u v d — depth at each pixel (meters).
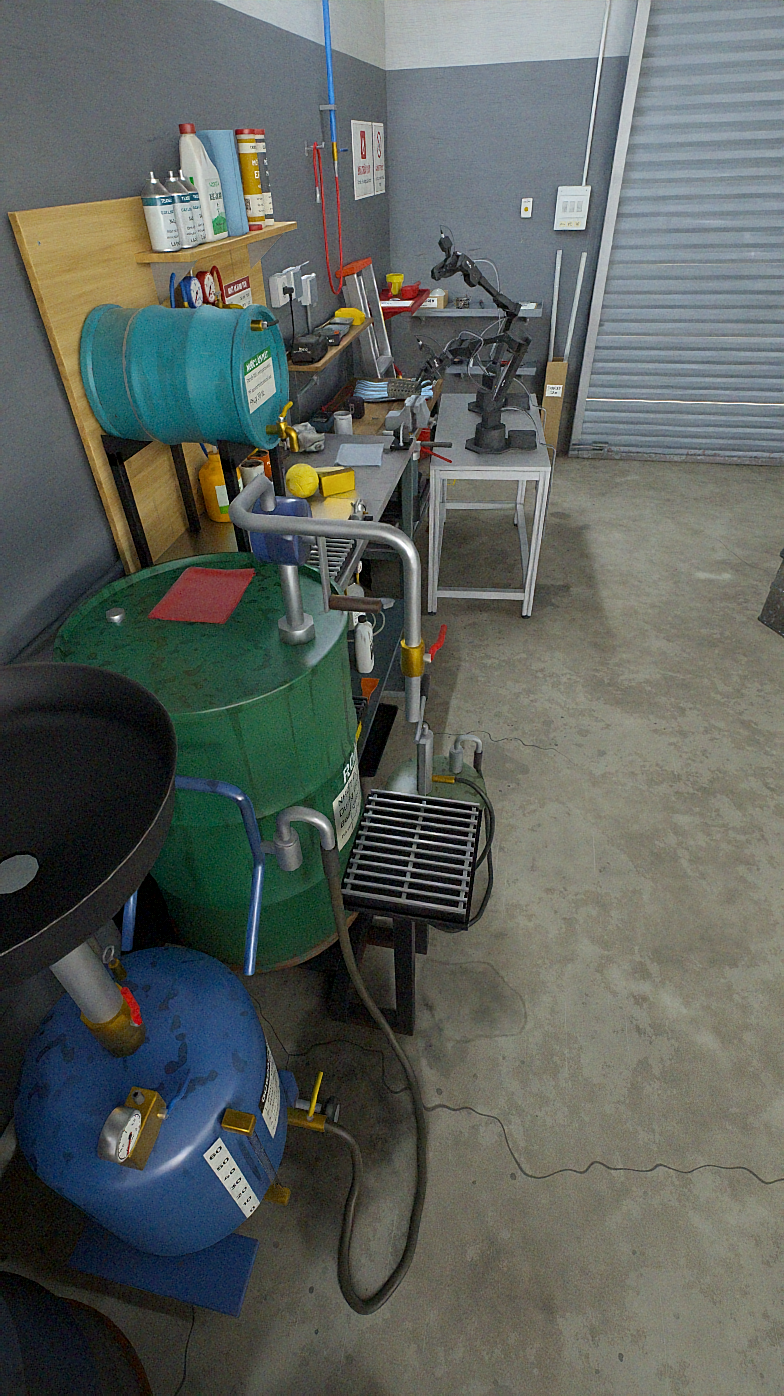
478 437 2.710
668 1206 1.345
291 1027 1.644
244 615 1.320
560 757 2.338
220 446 1.412
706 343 3.996
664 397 4.233
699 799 2.170
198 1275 1.189
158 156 1.643
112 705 0.786
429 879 1.303
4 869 0.720
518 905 1.888
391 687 2.668
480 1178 1.391
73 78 1.334
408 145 3.733
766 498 3.955
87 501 1.523
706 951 1.764
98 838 0.712
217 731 1.114
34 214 1.226
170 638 1.265
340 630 1.236
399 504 2.773
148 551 1.652
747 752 2.329
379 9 3.318
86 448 1.461
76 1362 0.943
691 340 4.004
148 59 1.562
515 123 3.580
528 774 2.280
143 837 0.578
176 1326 1.229
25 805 0.762
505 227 3.885
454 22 3.378
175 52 1.665
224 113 1.935
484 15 3.340
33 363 1.314
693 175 3.539
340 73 2.865
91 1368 0.973
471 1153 1.426
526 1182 1.383
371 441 2.450
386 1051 1.593
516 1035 1.613
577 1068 1.551
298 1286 1.267
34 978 1.528
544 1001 1.674
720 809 2.135
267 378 1.488
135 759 0.768
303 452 2.382
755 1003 1.654
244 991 1.109
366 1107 1.501
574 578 3.297
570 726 2.461
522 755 2.352
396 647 2.633
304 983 1.730
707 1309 1.225
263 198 1.985
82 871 0.682
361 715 2.236
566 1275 1.268
